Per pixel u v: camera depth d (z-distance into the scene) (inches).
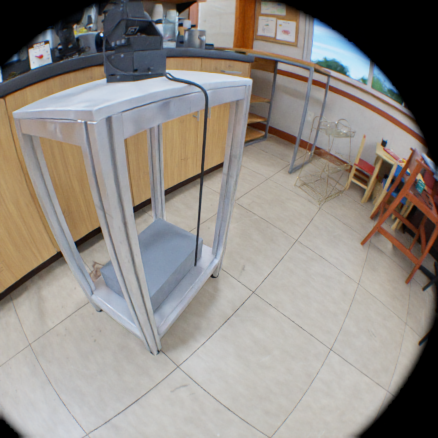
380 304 35.79
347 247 47.18
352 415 21.37
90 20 24.30
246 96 19.09
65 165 30.89
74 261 25.89
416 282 38.83
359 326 33.02
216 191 59.27
